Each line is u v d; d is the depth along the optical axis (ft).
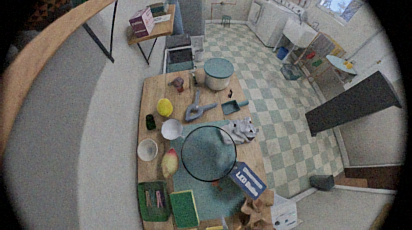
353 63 2.287
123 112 1.316
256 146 1.446
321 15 3.006
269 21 5.365
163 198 1.196
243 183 0.953
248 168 1.001
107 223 0.646
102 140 0.890
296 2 4.032
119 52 1.182
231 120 1.566
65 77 0.485
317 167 3.755
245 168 1.003
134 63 1.629
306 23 4.217
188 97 1.746
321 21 3.202
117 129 1.158
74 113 0.589
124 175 1.130
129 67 1.475
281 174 3.830
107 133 0.977
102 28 0.781
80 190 0.523
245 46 6.781
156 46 2.856
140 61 1.858
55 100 0.421
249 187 0.935
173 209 1.104
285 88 5.378
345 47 2.576
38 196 0.220
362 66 2.059
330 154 3.897
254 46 6.829
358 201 1.239
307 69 5.598
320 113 3.722
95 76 0.812
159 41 3.171
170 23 1.506
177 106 1.694
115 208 0.819
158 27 1.471
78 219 0.411
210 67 1.505
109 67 1.016
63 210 0.337
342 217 1.214
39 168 0.273
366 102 1.580
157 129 1.569
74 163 0.536
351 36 2.046
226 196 1.231
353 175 2.839
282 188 3.618
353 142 3.082
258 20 6.396
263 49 6.729
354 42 2.031
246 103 1.579
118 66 1.193
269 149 4.234
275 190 3.619
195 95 1.755
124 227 0.824
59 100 0.453
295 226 1.882
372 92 1.329
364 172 2.261
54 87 0.405
